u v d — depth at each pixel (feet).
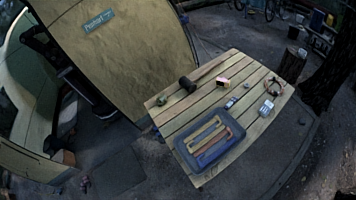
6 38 1.618
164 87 3.918
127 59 2.659
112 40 2.171
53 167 3.199
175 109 2.205
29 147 3.496
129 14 2.000
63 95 8.144
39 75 6.277
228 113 1.770
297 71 3.488
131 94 3.394
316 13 2.840
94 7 1.540
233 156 1.527
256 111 1.779
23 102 4.027
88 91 4.572
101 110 4.842
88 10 1.513
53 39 1.419
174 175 3.577
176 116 2.153
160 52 3.022
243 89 2.069
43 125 5.410
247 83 2.053
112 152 4.530
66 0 1.135
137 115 4.082
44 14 1.025
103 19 1.780
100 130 5.330
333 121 2.436
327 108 2.720
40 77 6.390
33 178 2.719
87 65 2.202
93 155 4.641
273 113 1.663
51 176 3.385
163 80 3.684
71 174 4.135
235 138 1.606
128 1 1.796
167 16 2.420
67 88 8.265
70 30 1.556
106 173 4.047
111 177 3.918
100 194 3.565
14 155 1.706
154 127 4.536
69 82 3.700
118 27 2.071
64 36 1.537
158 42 2.786
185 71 3.914
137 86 3.335
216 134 1.730
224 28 7.835
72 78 3.733
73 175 4.242
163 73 3.533
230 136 1.637
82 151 4.899
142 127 4.645
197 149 1.683
